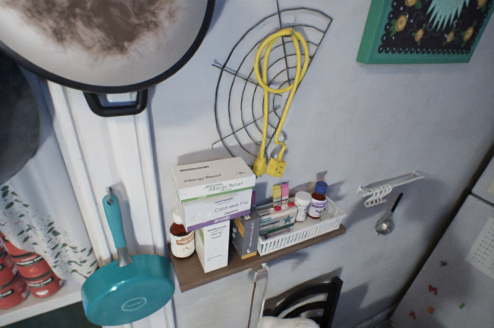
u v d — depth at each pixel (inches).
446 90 33.37
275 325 21.84
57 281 25.21
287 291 41.36
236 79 20.13
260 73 20.77
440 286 58.60
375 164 34.46
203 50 18.03
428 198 48.06
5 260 22.11
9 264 22.54
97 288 20.33
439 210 53.76
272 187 27.85
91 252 23.37
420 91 31.05
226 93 20.34
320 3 20.07
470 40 28.29
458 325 56.47
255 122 22.85
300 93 23.43
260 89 21.47
